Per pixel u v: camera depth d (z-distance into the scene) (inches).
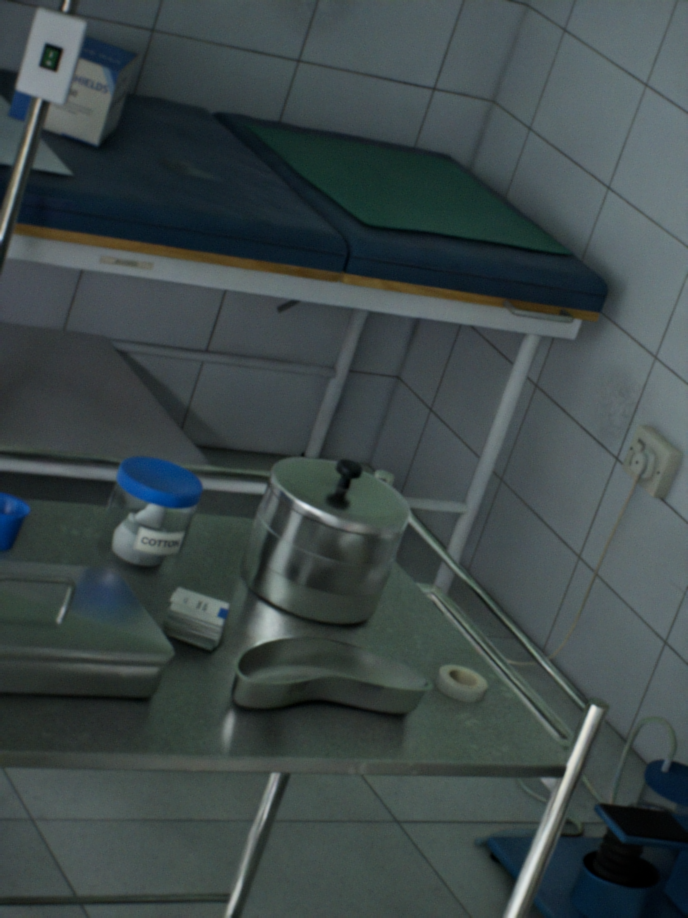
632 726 169.71
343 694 87.35
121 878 133.35
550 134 184.41
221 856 138.84
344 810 148.30
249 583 93.98
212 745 82.01
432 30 185.56
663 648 167.74
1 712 79.31
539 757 89.36
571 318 168.92
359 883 141.23
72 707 81.16
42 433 159.75
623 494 172.98
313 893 138.57
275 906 136.01
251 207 157.56
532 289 168.07
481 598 95.50
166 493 90.68
